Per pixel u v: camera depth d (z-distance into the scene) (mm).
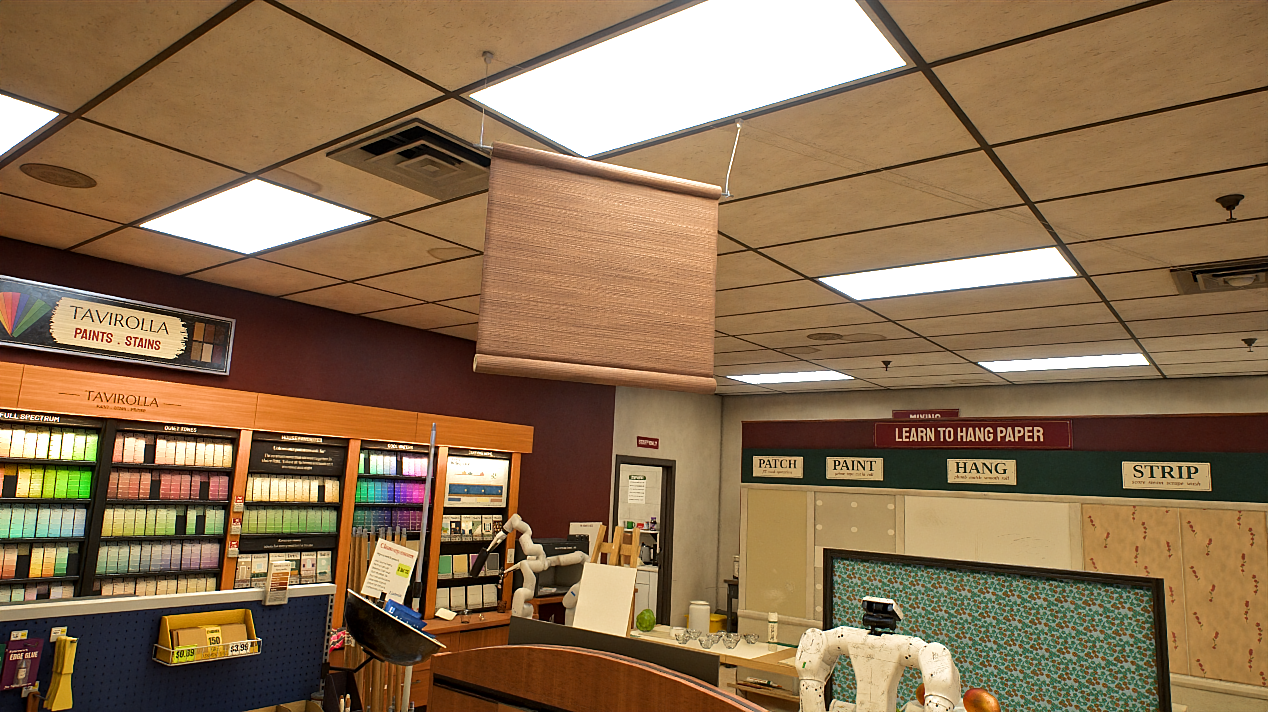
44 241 4306
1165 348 5749
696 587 9123
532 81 2351
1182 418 5141
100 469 4354
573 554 6229
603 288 2238
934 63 2146
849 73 2226
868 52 2117
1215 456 4926
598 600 4748
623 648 1343
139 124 2770
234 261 4529
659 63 2219
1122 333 5329
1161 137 2515
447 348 6541
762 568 6671
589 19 2020
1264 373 6567
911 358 6629
